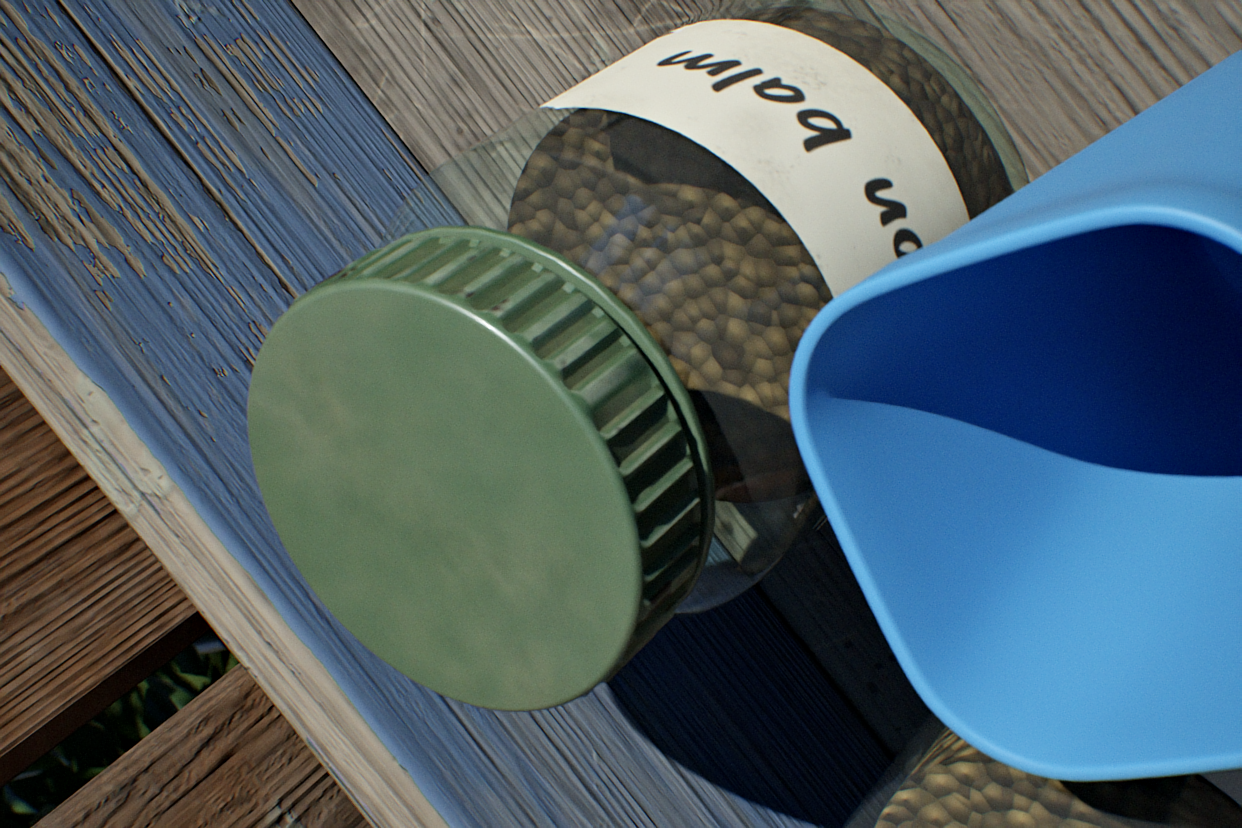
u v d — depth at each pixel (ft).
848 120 0.931
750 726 1.198
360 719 1.044
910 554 0.795
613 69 0.954
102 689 1.111
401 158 1.237
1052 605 0.835
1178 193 0.656
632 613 0.806
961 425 0.832
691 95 0.907
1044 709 0.795
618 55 1.136
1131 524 0.876
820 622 1.246
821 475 0.766
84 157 1.095
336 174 1.199
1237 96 0.793
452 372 0.798
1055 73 1.002
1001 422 0.852
